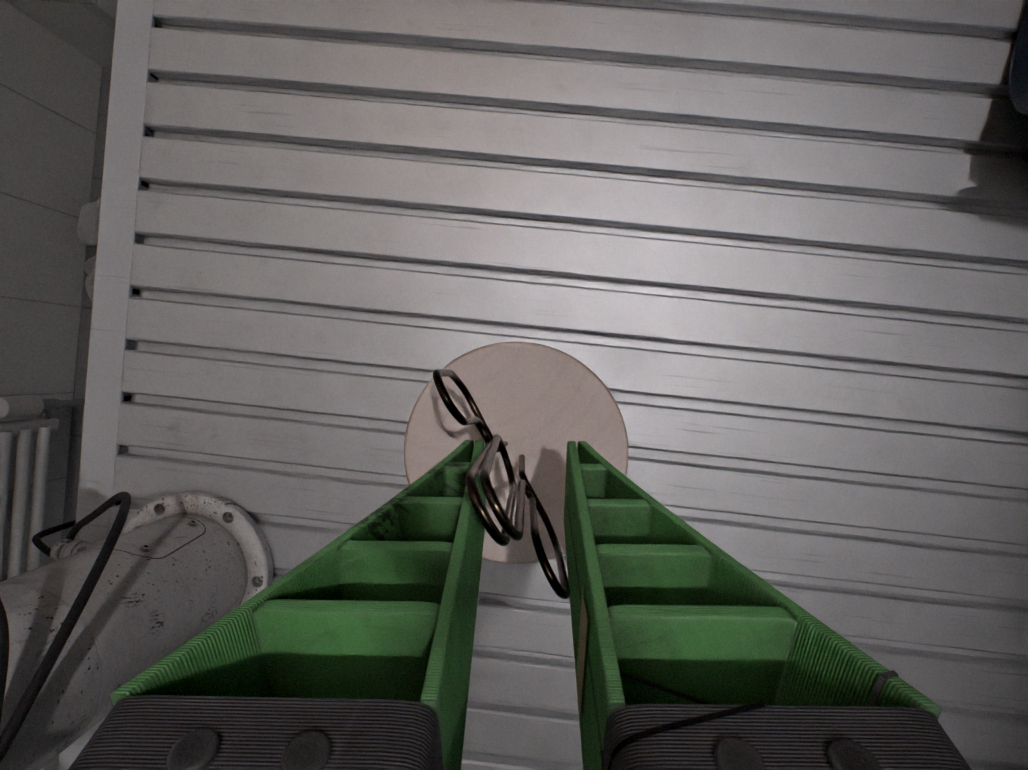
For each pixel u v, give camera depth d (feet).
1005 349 1.378
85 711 0.930
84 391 4.302
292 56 1.425
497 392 0.487
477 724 1.457
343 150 1.466
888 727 0.183
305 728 0.182
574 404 0.487
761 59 1.380
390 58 1.416
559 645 1.443
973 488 1.429
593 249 1.410
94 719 0.969
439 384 0.338
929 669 1.408
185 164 1.444
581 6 1.394
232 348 1.453
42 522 3.770
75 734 0.931
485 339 1.427
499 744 1.456
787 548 1.413
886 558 1.404
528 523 0.494
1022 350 1.377
